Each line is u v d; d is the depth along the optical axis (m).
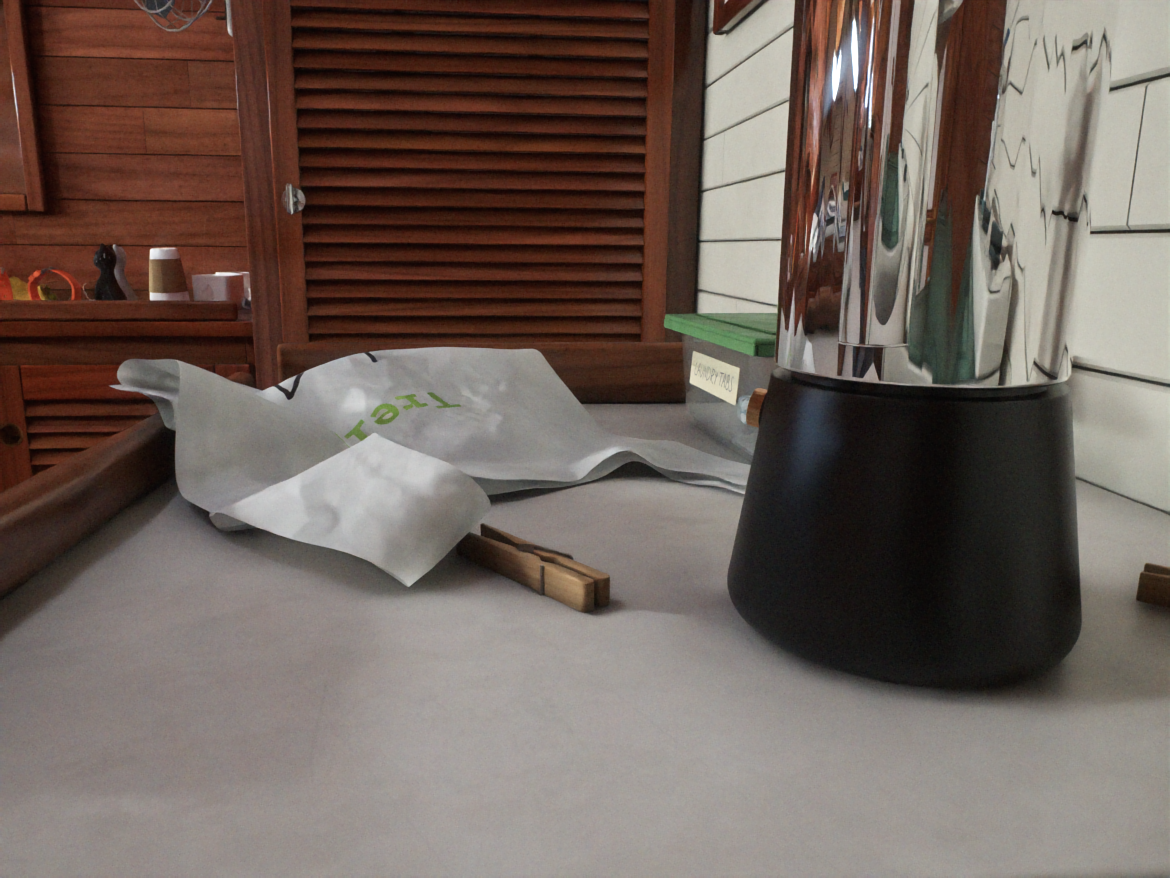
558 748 0.209
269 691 0.235
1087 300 0.461
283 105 1.173
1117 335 0.440
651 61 1.206
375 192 1.218
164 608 0.288
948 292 0.220
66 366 1.356
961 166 0.214
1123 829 0.182
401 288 1.246
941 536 0.228
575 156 1.235
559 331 1.275
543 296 1.262
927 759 0.206
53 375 1.357
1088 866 0.171
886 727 0.220
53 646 0.260
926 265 0.220
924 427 0.227
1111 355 0.444
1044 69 0.209
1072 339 0.236
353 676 0.243
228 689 0.236
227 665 0.249
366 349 0.643
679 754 0.207
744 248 1.062
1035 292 0.222
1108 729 0.220
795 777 0.199
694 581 0.315
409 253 1.236
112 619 0.279
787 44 0.906
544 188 1.230
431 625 0.276
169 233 1.790
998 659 0.230
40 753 0.205
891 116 0.170
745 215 1.057
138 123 1.741
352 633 0.270
